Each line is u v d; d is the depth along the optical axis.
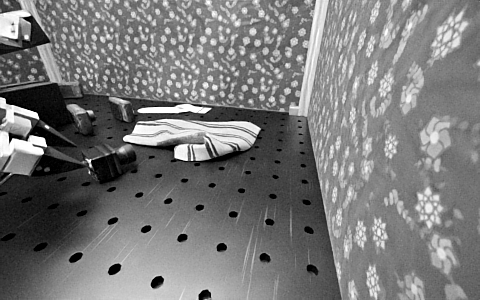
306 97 0.639
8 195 0.305
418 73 0.121
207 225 0.263
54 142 0.311
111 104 0.592
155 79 0.766
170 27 0.668
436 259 0.091
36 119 0.283
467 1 0.092
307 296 0.191
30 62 0.783
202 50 0.675
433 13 0.114
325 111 0.376
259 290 0.195
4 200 0.296
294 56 0.616
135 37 0.712
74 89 0.795
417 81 0.121
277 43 0.612
